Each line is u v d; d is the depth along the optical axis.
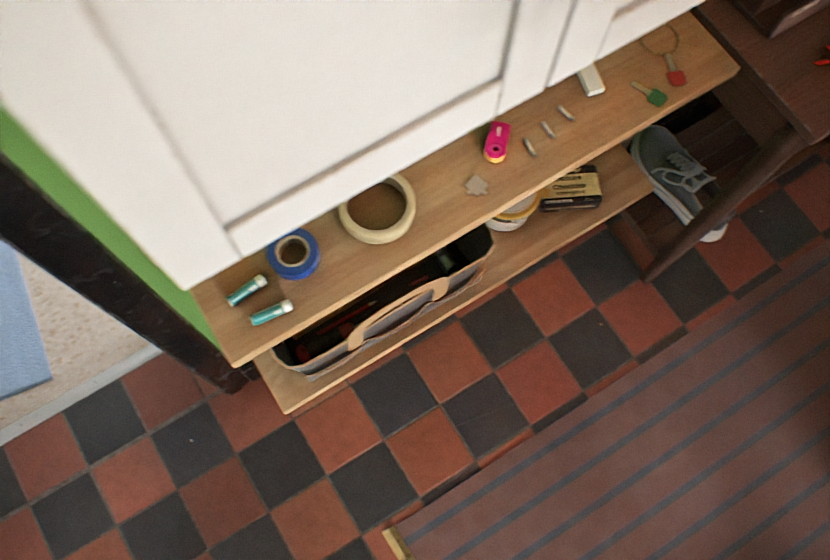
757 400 1.693
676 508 1.616
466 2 0.481
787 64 1.062
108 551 1.591
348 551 1.592
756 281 1.791
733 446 1.659
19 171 0.669
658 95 0.961
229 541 1.599
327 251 0.893
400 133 0.585
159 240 0.507
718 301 1.776
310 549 1.593
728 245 1.822
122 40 0.342
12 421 1.681
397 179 0.897
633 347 1.738
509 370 1.721
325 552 1.591
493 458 1.656
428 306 1.189
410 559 1.581
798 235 1.831
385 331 1.196
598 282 1.791
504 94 0.623
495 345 1.740
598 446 1.660
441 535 1.599
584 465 1.647
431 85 0.554
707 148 1.721
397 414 1.688
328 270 0.885
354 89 0.497
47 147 0.365
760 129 1.146
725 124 1.744
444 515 1.613
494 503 1.621
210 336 1.340
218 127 0.446
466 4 0.483
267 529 1.607
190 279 0.589
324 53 0.442
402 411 1.690
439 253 1.255
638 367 1.719
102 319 1.761
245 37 0.389
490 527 1.604
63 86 0.335
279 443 1.667
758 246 1.821
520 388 1.707
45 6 0.292
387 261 0.889
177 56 0.373
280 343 1.178
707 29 1.101
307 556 1.588
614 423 1.677
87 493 1.631
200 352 1.341
